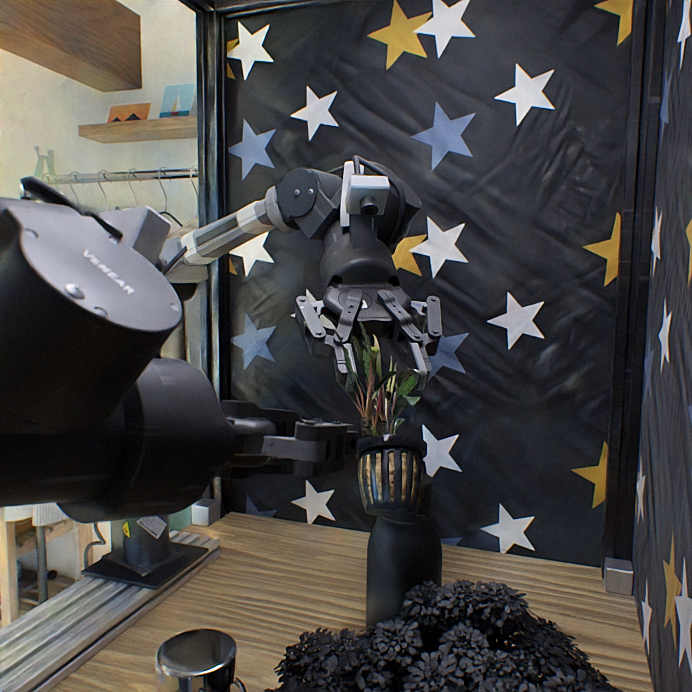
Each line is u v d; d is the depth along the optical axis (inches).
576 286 36.82
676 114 27.70
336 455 13.13
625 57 34.77
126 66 68.31
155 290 8.77
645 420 33.05
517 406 38.67
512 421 38.87
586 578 36.59
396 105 39.39
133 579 33.02
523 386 38.43
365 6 39.44
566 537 38.45
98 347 7.60
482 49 37.30
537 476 38.68
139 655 28.74
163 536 34.73
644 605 30.26
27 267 7.28
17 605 68.40
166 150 70.92
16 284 7.37
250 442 11.64
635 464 35.23
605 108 35.36
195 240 29.91
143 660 28.36
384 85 39.52
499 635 16.19
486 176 37.95
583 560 38.24
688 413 22.00
